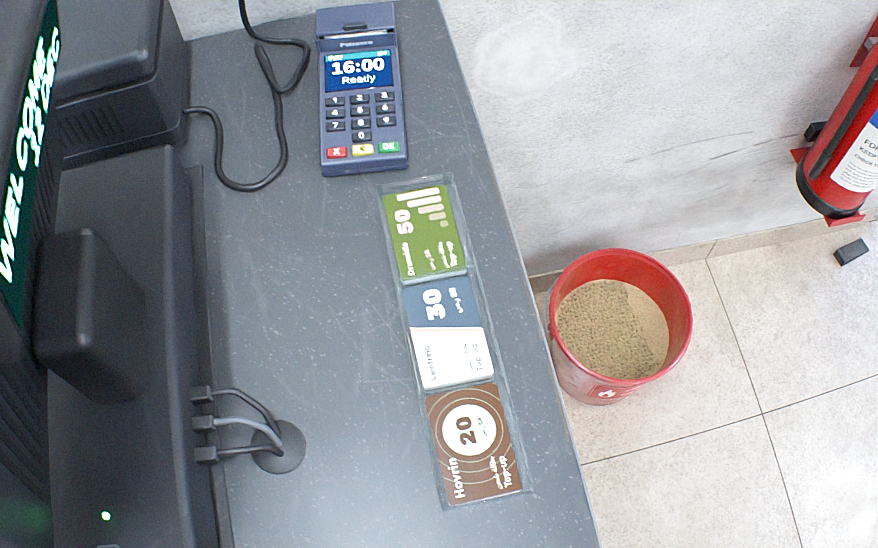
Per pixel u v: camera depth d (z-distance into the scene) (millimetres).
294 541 486
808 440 1395
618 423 1432
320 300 575
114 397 450
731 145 1188
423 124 657
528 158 1112
